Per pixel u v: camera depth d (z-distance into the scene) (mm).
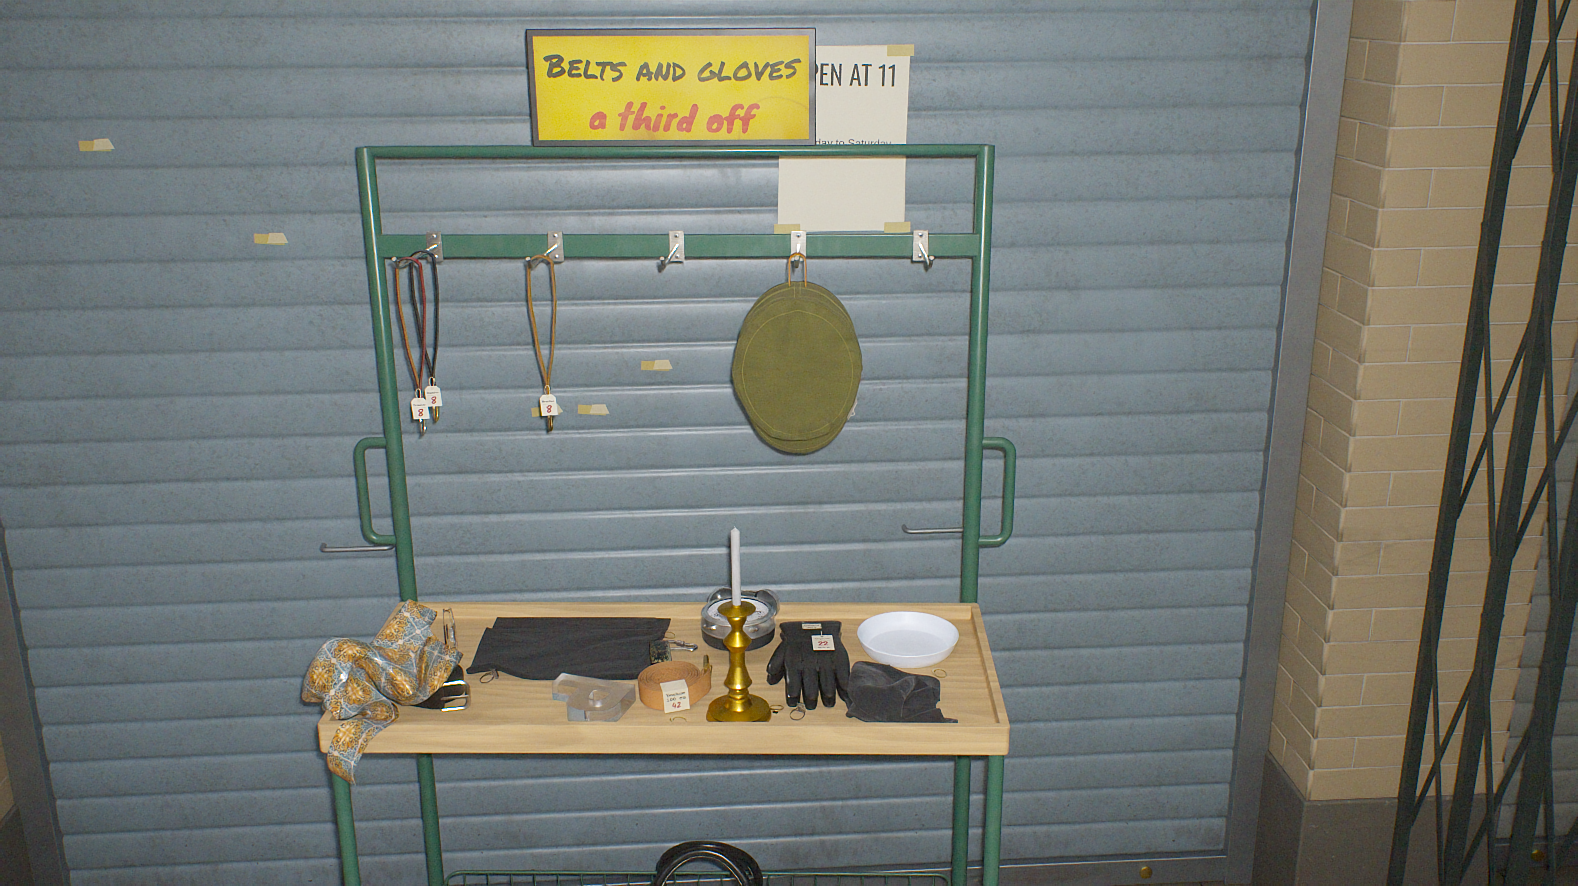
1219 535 2620
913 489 2545
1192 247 2446
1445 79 2184
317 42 2239
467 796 2677
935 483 2544
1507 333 2321
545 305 2398
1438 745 2429
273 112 2268
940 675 2020
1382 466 2380
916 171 2368
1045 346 2479
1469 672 2517
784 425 1956
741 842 2754
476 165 2323
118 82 2238
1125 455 2562
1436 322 2307
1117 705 2713
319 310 2374
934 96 2331
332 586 2526
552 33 1955
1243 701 2705
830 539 2566
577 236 2039
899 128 2339
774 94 1973
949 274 2426
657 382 2453
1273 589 2634
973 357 2086
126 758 2608
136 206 2299
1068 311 2461
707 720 1899
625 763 2679
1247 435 2557
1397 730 2544
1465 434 2351
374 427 2441
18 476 2424
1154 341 2490
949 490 2551
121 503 2451
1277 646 2672
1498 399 2269
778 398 1937
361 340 2392
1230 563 2636
